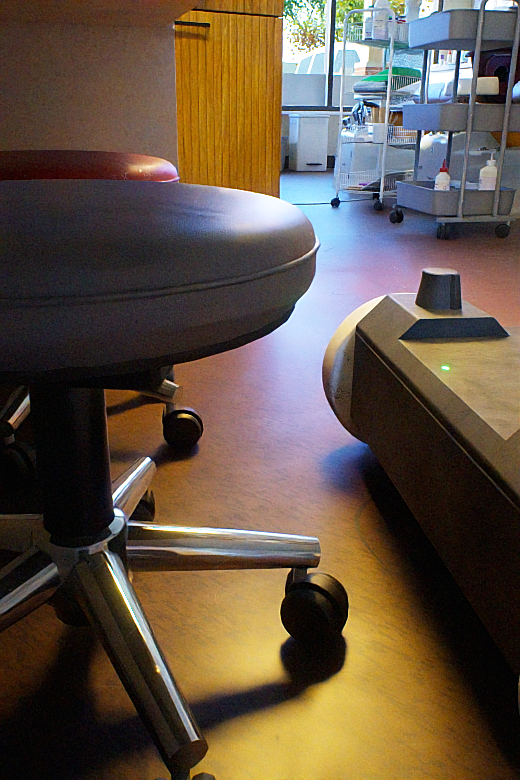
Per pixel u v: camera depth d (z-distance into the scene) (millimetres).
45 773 457
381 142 3208
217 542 533
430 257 2176
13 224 317
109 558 485
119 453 893
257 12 2427
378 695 522
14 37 1041
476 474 506
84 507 483
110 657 434
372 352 750
